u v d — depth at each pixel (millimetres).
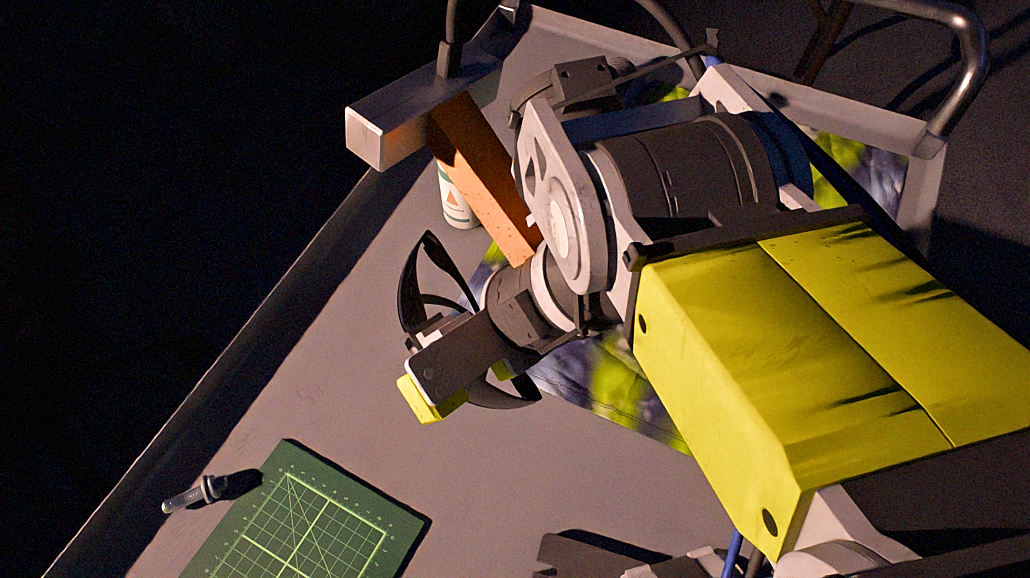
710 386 152
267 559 460
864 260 170
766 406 136
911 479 124
